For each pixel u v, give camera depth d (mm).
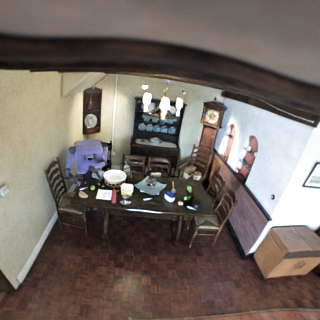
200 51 443
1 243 1361
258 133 2400
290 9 163
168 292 1875
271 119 2092
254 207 2323
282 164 1865
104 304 1638
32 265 1852
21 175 1674
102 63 990
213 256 2422
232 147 3201
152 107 3626
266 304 1740
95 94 3481
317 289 1954
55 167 2532
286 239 1845
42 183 2171
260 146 2343
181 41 389
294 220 2068
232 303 1751
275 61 349
